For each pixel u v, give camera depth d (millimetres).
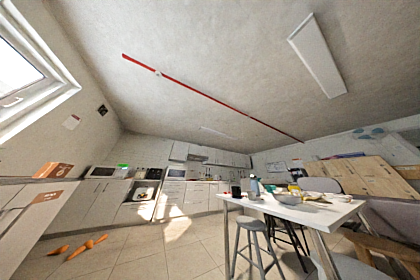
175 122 1913
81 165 1350
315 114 1558
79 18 677
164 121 1891
